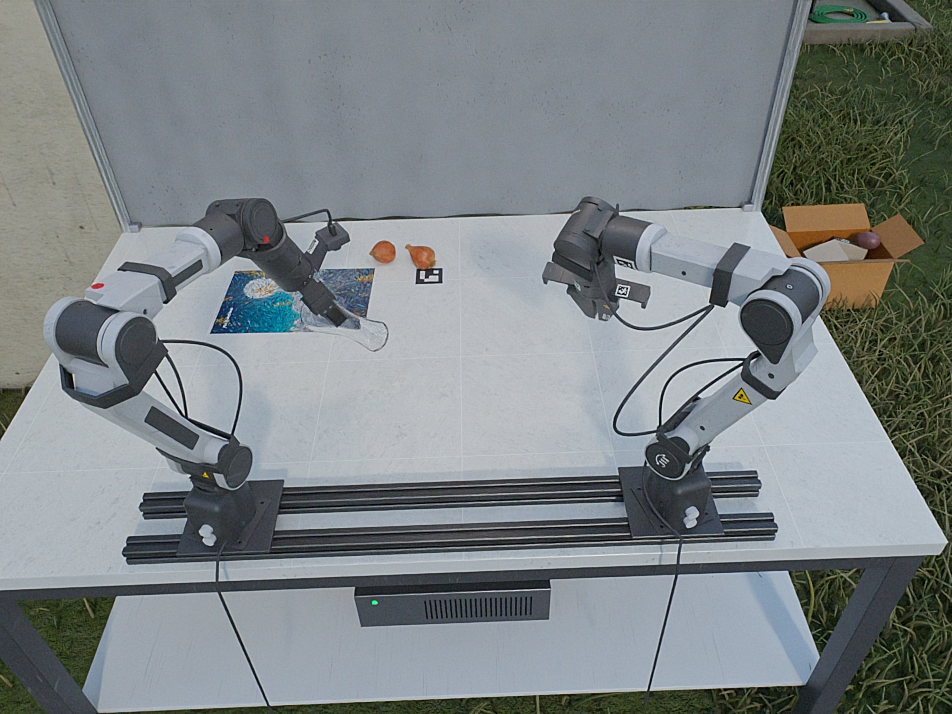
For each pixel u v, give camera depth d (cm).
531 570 115.5
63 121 190.4
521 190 177.3
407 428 131.0
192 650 158.0
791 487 120.0
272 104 163.1
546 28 153.9
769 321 81.2
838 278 263.5
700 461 107.6
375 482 122.5
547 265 111.1
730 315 151.8
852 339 250.0
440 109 164.5
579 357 143.5
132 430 89.9
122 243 175.5
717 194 180.3
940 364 244.5
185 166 171.3
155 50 154.8
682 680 151.2
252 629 161.2
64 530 116.9
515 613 159.1
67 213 207.5
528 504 118.1
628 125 167.9
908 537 112.8
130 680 153.6
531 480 118.2
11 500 121.4
